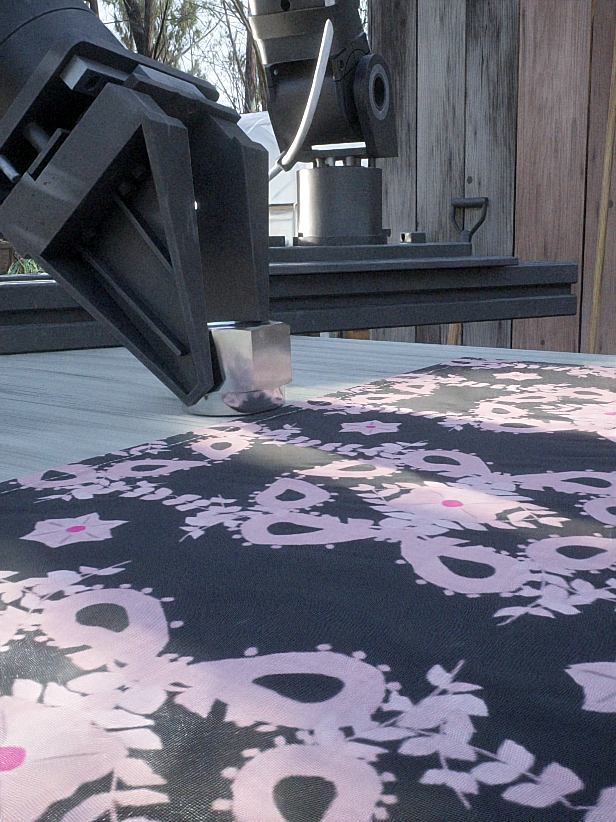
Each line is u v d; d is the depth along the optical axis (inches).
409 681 4.99
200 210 13.88
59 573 6.72
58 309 20.28
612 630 5.57
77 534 7.60
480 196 116.45
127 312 12.53
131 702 4.83
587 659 5.20
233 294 13.90
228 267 13.86
